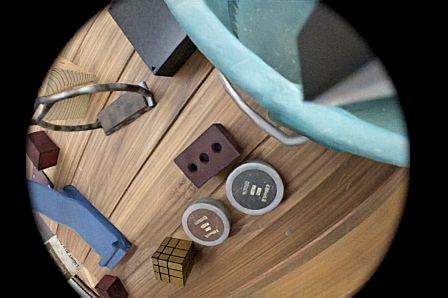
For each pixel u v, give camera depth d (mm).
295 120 59
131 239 349
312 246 171
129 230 343
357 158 203
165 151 278
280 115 61
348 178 193
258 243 256
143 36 194
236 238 293
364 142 55
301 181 245
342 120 56
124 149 294
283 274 188
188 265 289
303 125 59
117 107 260
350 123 55
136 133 280
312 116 57
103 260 341
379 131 54
